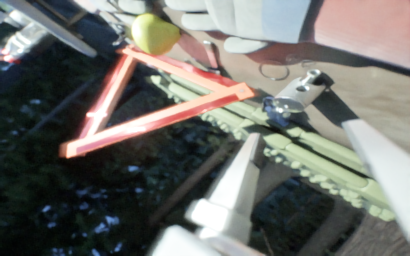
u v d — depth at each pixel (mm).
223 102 234
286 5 83
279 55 156
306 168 340
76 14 512
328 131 253
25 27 586
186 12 165
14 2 363
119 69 382
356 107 163
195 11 142
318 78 155
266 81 217
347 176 241
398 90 119
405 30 66
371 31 74
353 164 279
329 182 340
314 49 127
